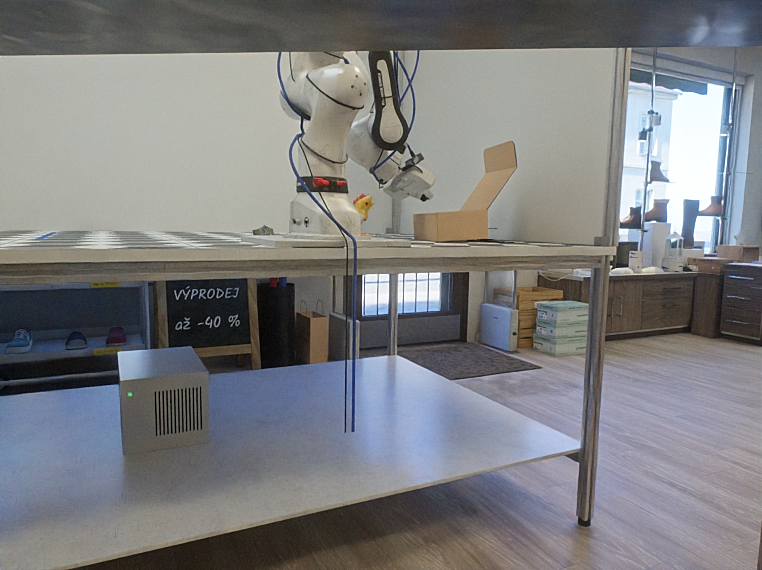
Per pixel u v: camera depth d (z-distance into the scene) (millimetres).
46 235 1527
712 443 2267
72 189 2054
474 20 176
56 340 2839
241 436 1659
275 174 2389
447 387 2192
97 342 2812
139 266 1002
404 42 199
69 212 2058
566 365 3482
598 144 1579
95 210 2096
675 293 4436
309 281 3503
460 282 4029
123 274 992
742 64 5206
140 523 1177
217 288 2905
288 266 1136
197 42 204
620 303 4161
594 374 1564
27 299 2828
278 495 1308
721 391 2991
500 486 1861
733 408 2713
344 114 1219
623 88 1484
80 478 1374
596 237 1522
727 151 4862
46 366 2899
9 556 1055
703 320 4481
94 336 2940
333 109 1207
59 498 1275
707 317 4450
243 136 2311
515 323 3772
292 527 1589
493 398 2796
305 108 1268
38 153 1994
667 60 4864
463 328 4084
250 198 2352
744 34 183
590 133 1604
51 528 1152
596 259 1518
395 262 1238
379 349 3798
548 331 3768
